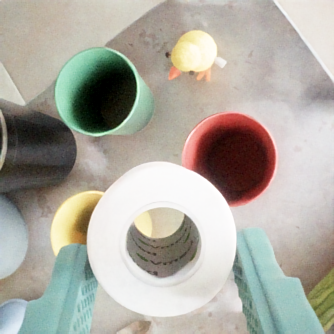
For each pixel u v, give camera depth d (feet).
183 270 0.494
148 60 1.661
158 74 1.654
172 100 1.645
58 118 1.725
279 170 1.578
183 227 0.677
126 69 1.523
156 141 1.656
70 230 1.495
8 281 1.766
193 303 0.476
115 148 1.684
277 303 0.406
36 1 4.509
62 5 4.455
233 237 0.474
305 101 1.561
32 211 1.745
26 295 1.752
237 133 1.572
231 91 1.607
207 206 0.471
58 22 4.462
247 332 1.597
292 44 1.568
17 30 4.546
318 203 1.553
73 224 1.510
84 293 0.469
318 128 1.553
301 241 1.564
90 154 1.701
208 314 1.622
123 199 0.467
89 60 1.438
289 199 1.571
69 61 1.385
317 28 4.010
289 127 1.571
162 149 1.652
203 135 1.413
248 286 0.443
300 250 1.564
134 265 0.488
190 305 0.476
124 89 1.664
